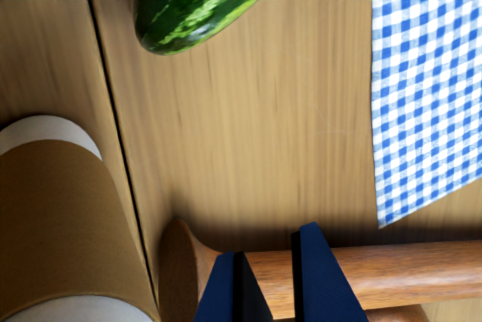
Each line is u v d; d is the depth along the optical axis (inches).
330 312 4.17
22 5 8.30
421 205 12.92
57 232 7.47
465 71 11.29
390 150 11.81
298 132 10.91
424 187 12.66
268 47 9.83
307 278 4.40
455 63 11.11
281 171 11.25
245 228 11.69
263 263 10.94
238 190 11.15
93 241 7.56
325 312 4.18
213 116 10.17
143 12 7.95
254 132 10.60
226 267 4.75
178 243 10.40
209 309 4.58
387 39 10.43
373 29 10.26
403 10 10.23
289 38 9.87
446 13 10.51
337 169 11.66
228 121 10.32
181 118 10.00
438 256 12.57
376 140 11.56
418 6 10.27
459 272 12.68
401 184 12.40
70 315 6.77
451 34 10.76
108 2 8.65
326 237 12.53
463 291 12.85
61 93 9.12
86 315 6.82
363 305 11.86
